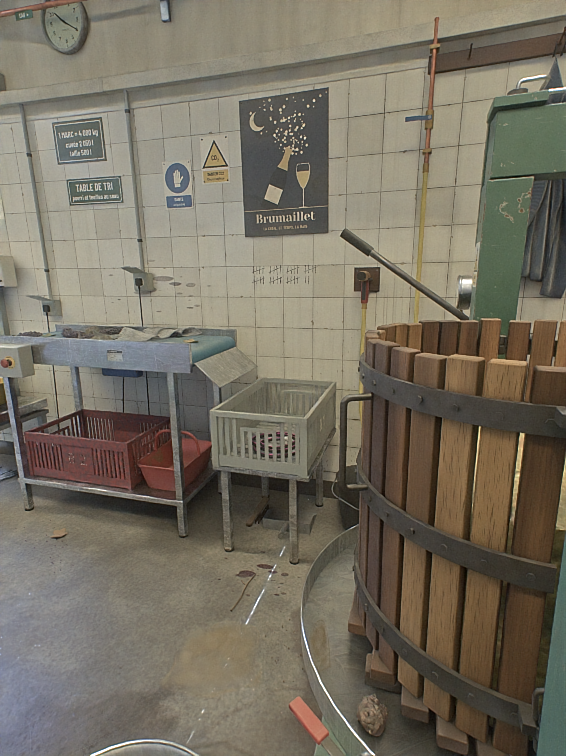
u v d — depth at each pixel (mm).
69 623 1553
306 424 1624
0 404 2552
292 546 1818
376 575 750
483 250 1100
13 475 2671
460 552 589
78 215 2423
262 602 1629
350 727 660
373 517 745
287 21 1907
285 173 2038
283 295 2184
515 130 1031
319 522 2139
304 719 654
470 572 593
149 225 2312
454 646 633
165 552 1927
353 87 1885
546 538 537
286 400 2266
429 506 621
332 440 2287
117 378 2602
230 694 1284
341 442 714
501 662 598
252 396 2146
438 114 1816
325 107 1926
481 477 559
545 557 543
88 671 1367
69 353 1954
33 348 2007
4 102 2350
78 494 2450
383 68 1834
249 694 1283
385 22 1803
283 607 1604
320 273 2105
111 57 2170
